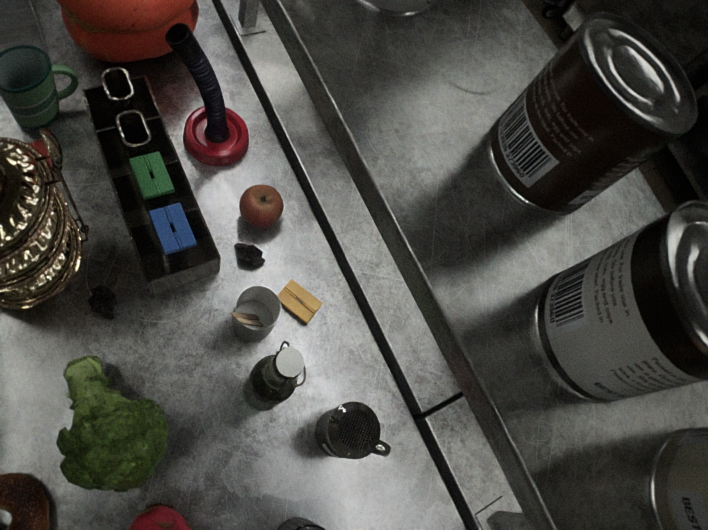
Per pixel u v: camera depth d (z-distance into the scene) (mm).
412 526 674
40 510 536
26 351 622
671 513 297
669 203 2455
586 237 386
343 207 840
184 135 788
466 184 372
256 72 899
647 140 290
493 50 441
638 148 298
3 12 803
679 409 350
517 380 321
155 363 665
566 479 304
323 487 663
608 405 333
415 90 395
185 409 653
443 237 348
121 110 711
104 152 754
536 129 336
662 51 321
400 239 342
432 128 384
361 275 800
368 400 725
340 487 669
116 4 662
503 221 368
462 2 457
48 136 462
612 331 273
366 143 361
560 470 305
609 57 297
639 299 253
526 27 470
